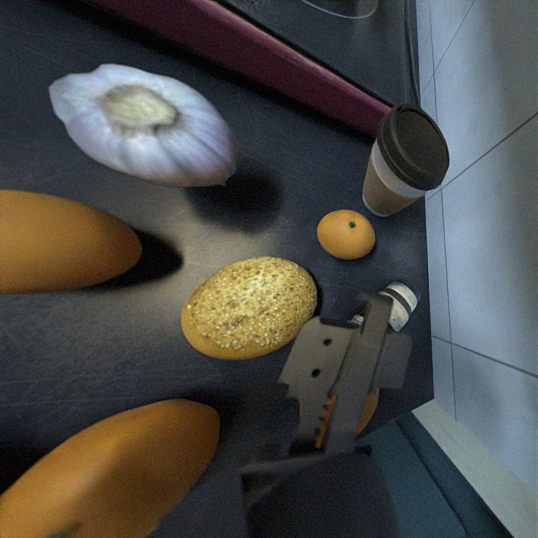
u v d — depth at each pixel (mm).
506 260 145
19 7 100
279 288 121
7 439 81
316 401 67
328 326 73
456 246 197
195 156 90
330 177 186
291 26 129
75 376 93
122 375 100
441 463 252
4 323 85
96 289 100
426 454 266
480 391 159
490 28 173
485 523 187
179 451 85
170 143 83
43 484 64
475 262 172
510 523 139
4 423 82
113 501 69
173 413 91
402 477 230
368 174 154
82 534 65
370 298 78
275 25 123
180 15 110
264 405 131
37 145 97
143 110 79
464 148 195
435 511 194
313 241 167
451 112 219
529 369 125
